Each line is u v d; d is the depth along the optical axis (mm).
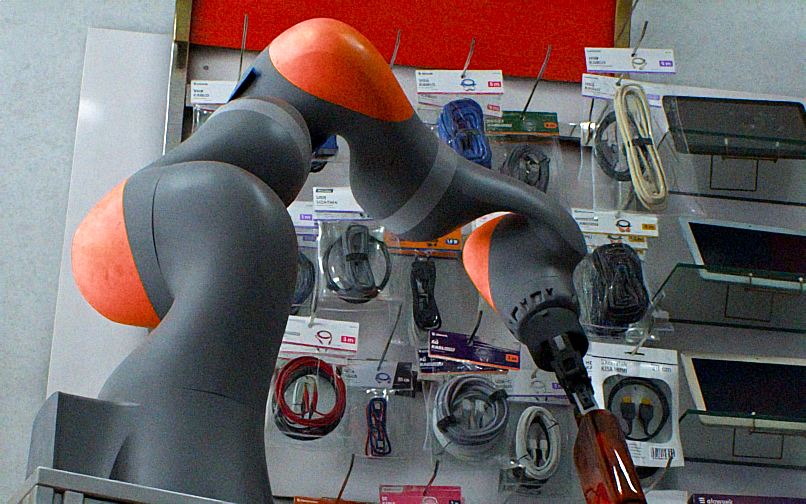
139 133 2501
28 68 2551
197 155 1658
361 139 1900
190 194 1514
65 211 2453
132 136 2497
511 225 2032
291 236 1544
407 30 2609
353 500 2291
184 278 1498
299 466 2303
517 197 1985
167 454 1396
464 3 2623
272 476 2292
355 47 1852
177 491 1371
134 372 1455
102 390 1485
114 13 2612
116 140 2491
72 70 2558
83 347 2341
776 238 2475
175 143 2466
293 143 1718
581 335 1949
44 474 1196
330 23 1863
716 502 2197
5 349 2348
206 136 1681
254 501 1411
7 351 2347
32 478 1205
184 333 1459
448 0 2621
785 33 2751
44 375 2338
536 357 1961
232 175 1532
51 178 2474
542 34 2631
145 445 1405
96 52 2554
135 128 2504
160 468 1386
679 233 2537
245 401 1467
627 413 2192
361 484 2302
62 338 2344
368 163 1922
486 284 2045
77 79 2553
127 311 1565
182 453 1399
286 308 1534
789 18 2765
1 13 2588
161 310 1551
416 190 1936
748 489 2368
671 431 2201
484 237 2056
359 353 2388
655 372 2226
